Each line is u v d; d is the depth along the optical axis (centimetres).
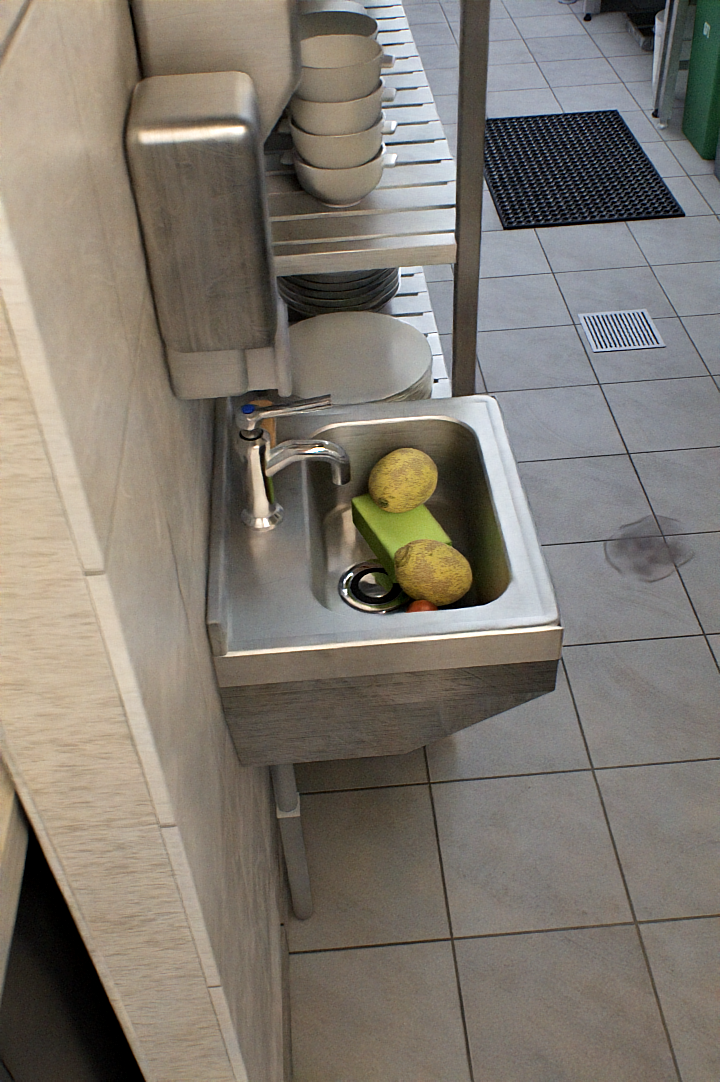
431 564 119.2
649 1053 159.2
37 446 52.7
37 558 57.7
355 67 130.8
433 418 131.4
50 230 52.5
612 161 385.6
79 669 63.9
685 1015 163.1
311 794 194.9
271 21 84.8
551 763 197.6
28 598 59.7
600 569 234.0
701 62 373.9
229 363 88.1
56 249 53.4
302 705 110.6
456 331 146.0
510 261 335.5
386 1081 157.9
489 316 312.3
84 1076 95.1
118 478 64.7
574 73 450.3
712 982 166.6
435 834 187.8
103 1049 102.6
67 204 56.7
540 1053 159.9
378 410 132.7
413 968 170.3
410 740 121.6
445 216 142.4
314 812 192.1
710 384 282.8
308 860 185.1
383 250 137.0
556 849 184.6
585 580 231.8
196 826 85.6
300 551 114.6
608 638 219.3
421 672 108.3
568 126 408.4
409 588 120.7
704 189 366.2
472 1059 159.7
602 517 246.4
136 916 83.8
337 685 108.8
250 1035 112.6
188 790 82.9
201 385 89.3
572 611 225.3
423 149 158.4
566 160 385.1
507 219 355.3
